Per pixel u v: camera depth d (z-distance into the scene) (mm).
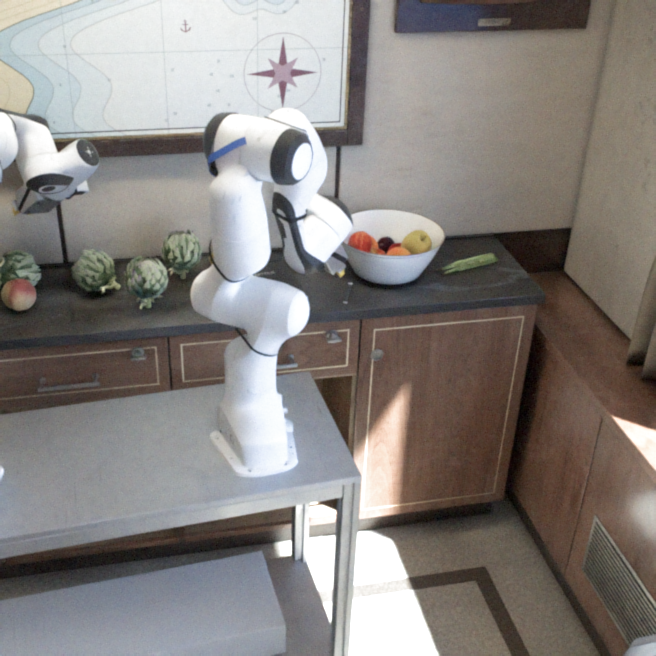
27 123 2040
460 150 2547
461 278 2474
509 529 2855
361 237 2397
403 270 2359
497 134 2546
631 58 2365
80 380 2253
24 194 2243
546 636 2497
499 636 2492
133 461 1921
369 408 2498
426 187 2585
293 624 2319
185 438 1994
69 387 2206
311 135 1745
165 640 2141
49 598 2240
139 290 2205
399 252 2399
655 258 2273
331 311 2298
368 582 2648
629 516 2175
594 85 2532
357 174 2517
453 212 2646
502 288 2431
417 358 2445
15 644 2118
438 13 2315
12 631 2150
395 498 2699
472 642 2472
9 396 2233
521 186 2650
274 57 2280
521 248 2775
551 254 2811
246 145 1631
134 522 1793
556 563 2667
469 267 2514
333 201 2014
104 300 2312
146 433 2005
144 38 2189
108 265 2295
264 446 1889
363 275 2416
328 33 2278
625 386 2306
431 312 2361
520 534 2837
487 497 2781
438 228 2475
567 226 2758
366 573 2678
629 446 2124
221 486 1861
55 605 2221
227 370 1898
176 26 2190
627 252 2466
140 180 2391
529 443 2709
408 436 2583
